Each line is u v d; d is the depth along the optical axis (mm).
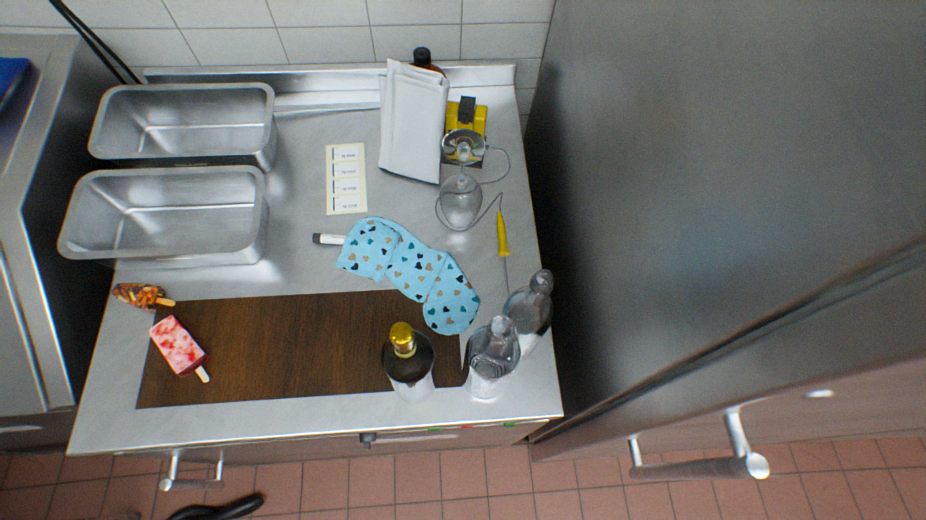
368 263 931
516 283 932
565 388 1046
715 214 462
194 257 873
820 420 690
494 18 1071
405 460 1624
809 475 1654
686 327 526
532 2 1042
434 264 939
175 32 1046
